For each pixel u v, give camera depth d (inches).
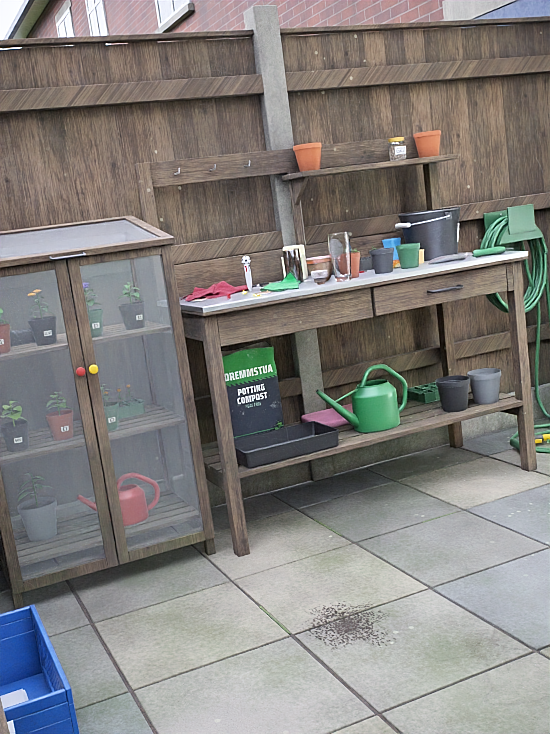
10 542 105.64
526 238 148.76
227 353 128.58
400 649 86.68
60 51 121.23
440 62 144.22
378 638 89.41
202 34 128.18
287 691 81.82
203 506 115.50
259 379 126.41
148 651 93.12
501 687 77.88
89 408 107.73
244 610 99.76
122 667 90.45
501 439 153.02
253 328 112.62
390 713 76.16
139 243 107.14
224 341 111.18
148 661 90.97
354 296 118.19
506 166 154.12
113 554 111.15
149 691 85.08
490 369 135.86
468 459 144.26
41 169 121.85
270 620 96.46
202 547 120.80
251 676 85.32
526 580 97.98
